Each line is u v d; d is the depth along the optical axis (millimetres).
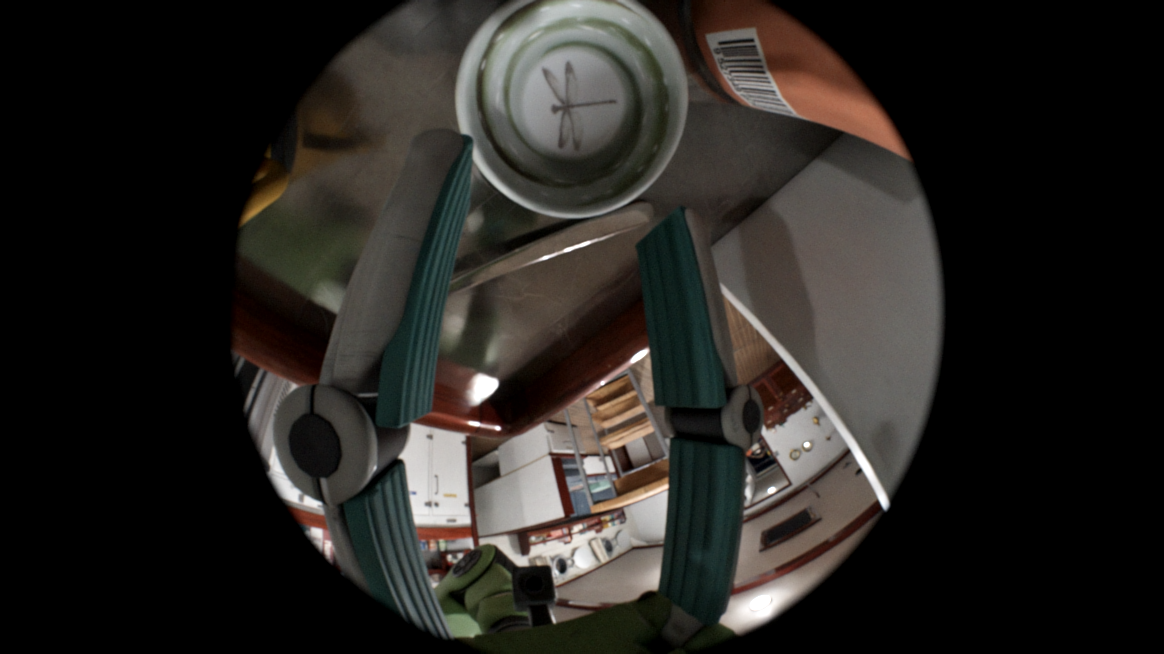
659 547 3346
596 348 203
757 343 2767
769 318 130
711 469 54
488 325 169
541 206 103
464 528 1321
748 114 113
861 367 86
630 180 110
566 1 53
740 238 165
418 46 58
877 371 79
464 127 73
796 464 3063
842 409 85
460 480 1587
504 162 92
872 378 80
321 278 105
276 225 75
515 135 91
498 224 124
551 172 105
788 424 3455
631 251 162
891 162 94
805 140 131
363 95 62
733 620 729
